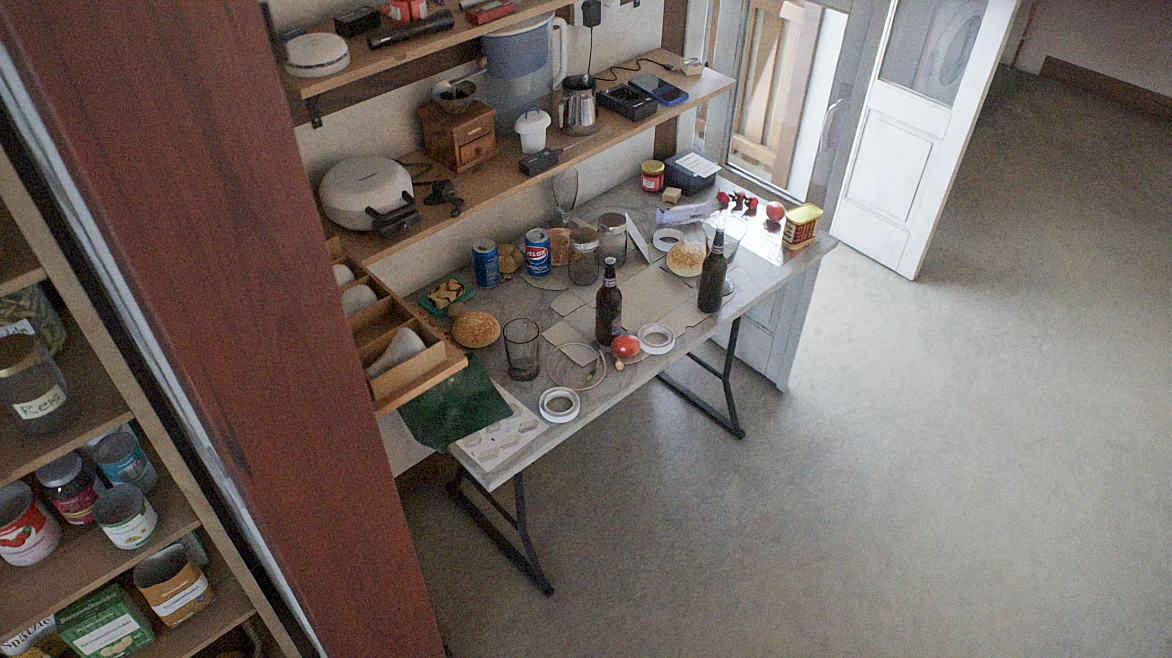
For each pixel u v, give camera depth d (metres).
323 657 1.887
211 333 0.862
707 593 2.177
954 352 2.842
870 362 2.812
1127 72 4.092
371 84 1.571
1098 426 2.582
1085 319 2.960
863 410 2.650
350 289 1.299
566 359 1.786
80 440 1.170
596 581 2.209
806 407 2.663
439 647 1.652
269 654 1.943
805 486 2.430
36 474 1.328
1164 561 2.217
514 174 1.653
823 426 2.602
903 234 3.054
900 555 2.251
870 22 1.815
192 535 1.652
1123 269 3.175
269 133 0.784
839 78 1.965
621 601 2.164
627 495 2.417
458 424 1.645
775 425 2.608
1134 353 2.825
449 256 1.986
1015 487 2.413
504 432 1.634
